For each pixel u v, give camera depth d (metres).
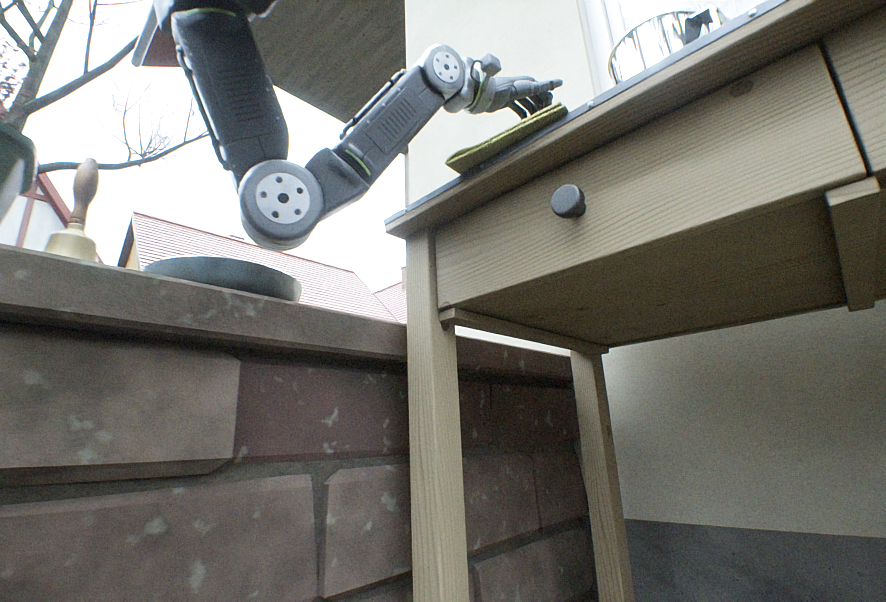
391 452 0.654
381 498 0.610
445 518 0.522
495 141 0.483
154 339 0.468
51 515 0.369
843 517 0.702
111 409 0.415
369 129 0.541
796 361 0.784
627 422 0.983
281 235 0.479
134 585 0.401
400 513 0.627
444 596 0.494
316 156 0.513
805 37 0.332
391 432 0.659
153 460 0.426
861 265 0.440
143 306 0.430
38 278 0.376
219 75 0.469
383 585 0.595
